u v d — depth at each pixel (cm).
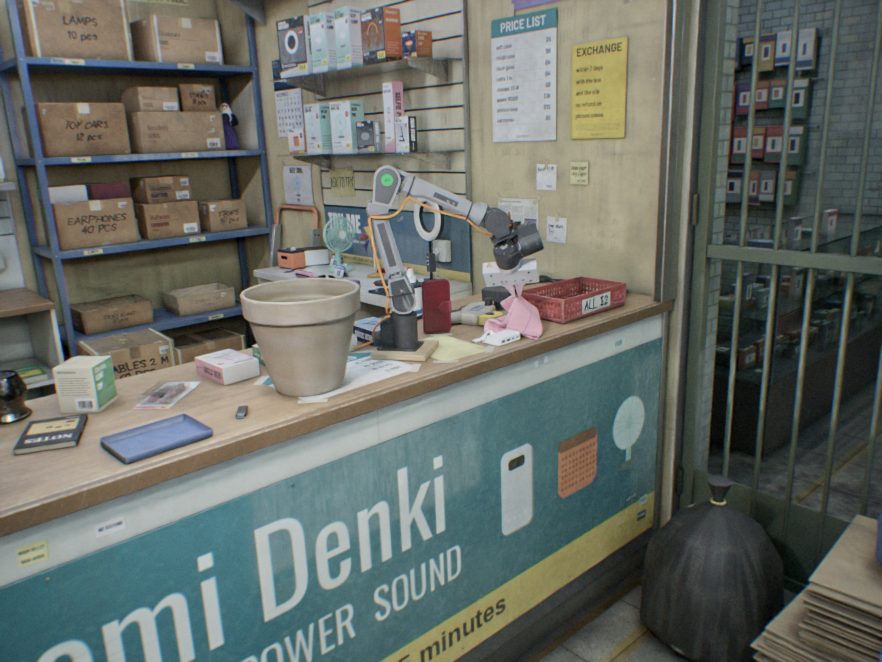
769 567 191.1
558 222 250.8
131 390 155.5
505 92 256.6
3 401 137.5
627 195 228.1
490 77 261.0
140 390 155.3
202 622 130.5
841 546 171.5
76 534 113.2
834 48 180.0
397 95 273.4
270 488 135.5
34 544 109.2
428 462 163.0
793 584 216.3
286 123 370.1
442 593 174.0
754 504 221.5
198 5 394.6
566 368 193.4
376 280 300.6
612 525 222.6
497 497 182.0
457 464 169.7
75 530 113.0
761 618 185.9
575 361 195.7
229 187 424.5
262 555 136.8
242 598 135.5
